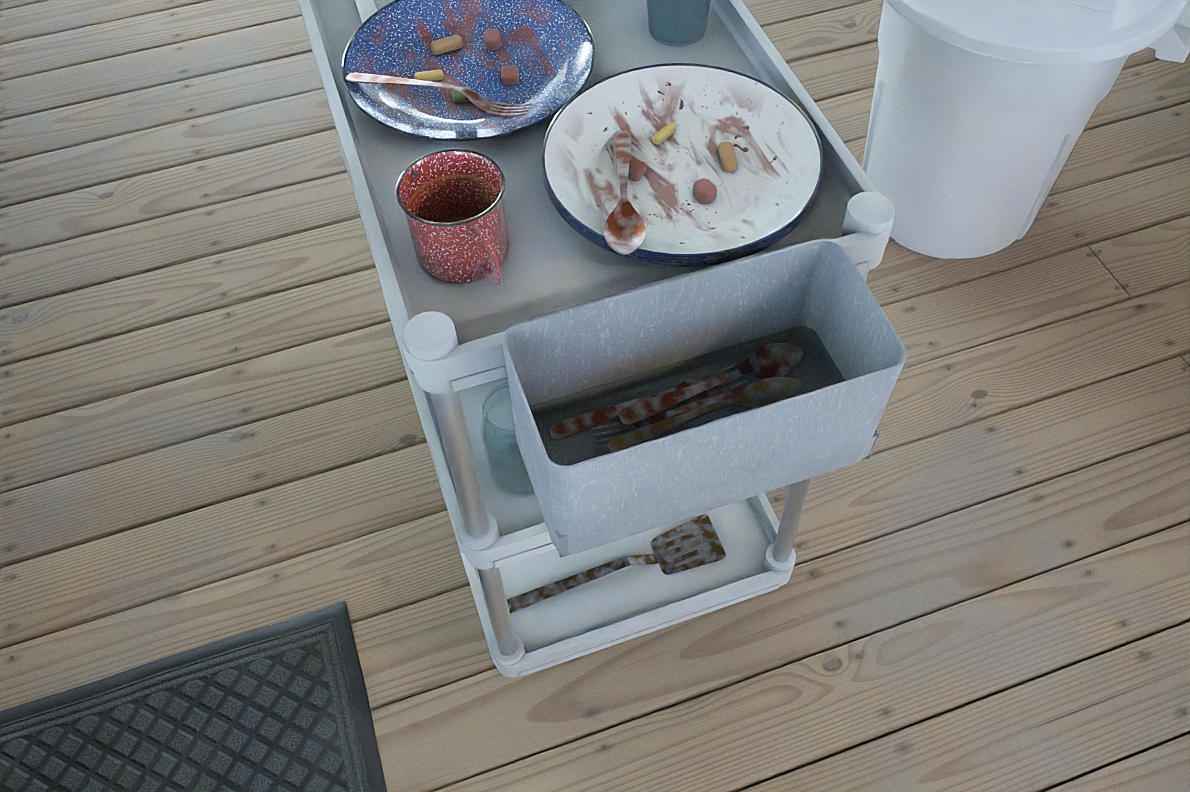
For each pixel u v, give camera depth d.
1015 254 2.056
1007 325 1.954
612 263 0.945
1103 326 1.949
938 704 1.545
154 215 2.161
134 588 1.676
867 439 0.914
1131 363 1.898
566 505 0.821
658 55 1.115
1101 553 1.682
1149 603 1.631
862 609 1.635
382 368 1.922
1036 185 1.916
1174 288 1.999
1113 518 1.718
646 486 0.839
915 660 1.585
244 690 1.571
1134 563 1.670
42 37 2.515
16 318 2.007
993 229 1.986
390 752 1.520
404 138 1.046
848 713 1.540
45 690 1.582
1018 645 1.596
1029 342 1.930
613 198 0.970
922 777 1.486
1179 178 2.170
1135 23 1.589
